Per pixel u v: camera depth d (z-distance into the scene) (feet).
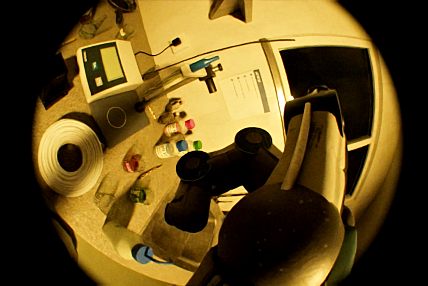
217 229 2.490
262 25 1.172
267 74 1.527
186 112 2.098
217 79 1.730
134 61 0.978
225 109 1.930
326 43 1.051
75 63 0.455
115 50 0.729
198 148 1.669
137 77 1.033
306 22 0.926
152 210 1.171
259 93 1.676
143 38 1.319
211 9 1.165
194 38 1.467
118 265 1.709
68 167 0.462
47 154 0.249
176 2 1.123
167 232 1.800
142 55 1.339
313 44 1.158
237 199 2.839
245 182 0.194
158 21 1.347
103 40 0.684
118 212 0.789
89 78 0.590
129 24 0.985
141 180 1.159
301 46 1.294
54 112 0.353
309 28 0.965
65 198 0.370
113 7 0.562
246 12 0.915
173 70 1.785
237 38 1.363
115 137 0.904
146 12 1.234
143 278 2.111
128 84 0.933
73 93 0.512
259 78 1.574
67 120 0.411
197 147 1.659
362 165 1.778
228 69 1.623
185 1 1.108
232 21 1.232
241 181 0.196
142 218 1.010
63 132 0.381
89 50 0.500
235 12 1.136
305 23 0.942
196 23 1.328
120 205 0.836
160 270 0.864
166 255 1.055
